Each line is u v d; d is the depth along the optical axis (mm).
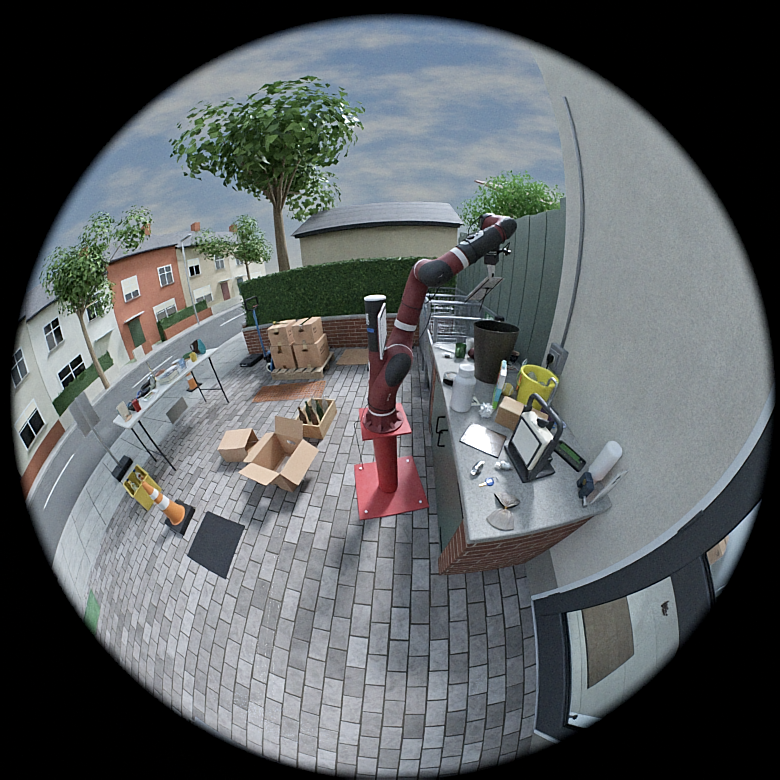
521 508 532
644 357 361
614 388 512
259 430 1982
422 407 2235
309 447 1532
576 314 693
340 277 3068
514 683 287
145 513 941
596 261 488
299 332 2526
